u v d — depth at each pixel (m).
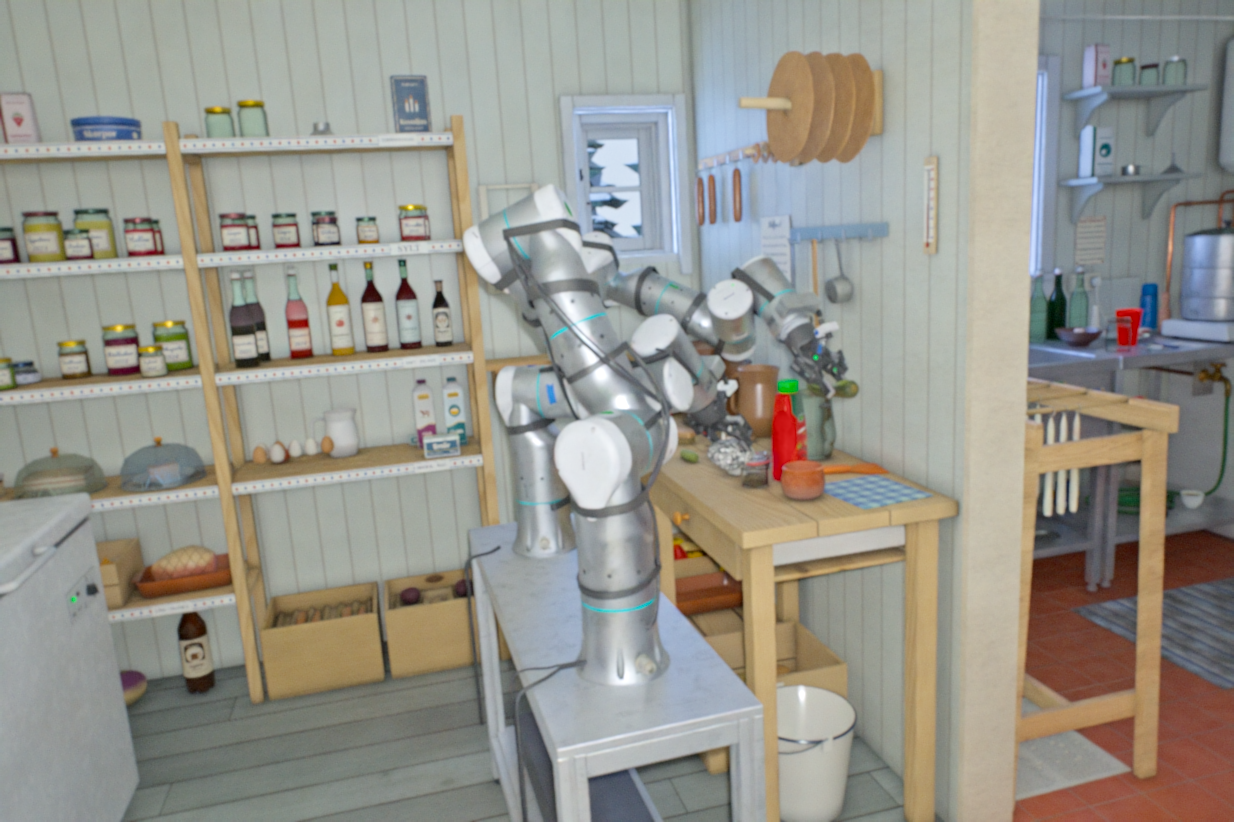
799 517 1.818
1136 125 3.653
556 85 3.016
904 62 1.892
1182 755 2.253
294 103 2.814
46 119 2.645
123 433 2.853
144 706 2.827
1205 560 3.483
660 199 3.252
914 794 2.020
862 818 2.086
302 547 3.067
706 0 2.919
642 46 3.068
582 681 1.397
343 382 3.005
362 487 3.084
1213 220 3.841
